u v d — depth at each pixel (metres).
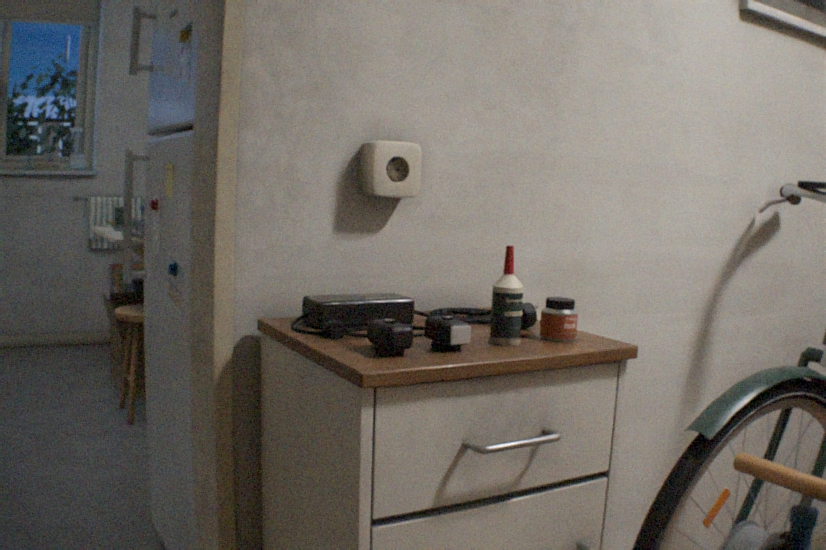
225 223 1.084
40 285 4.273
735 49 1.623
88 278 4.421
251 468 1.159
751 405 1.234
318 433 0.951
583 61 1.399
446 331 0.946
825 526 2.103
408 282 1.264
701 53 1.565
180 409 1.666
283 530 1.077
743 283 1.721
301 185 1.150
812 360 1.406
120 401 3.233
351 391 0.866
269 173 1.121
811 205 1.840
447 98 1.260
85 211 4.366
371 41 1.178
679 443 1.670
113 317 3.470
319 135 1.154
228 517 1.135
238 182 1.099
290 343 1.006
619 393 1.052
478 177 1.310
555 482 1.038
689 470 1.172
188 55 1.562
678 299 1.607
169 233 1.710
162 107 1.782
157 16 1.869
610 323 1.510
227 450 1.124
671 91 1.528
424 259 1.274
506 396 0.949
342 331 1.002
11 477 2.365
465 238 1.311
